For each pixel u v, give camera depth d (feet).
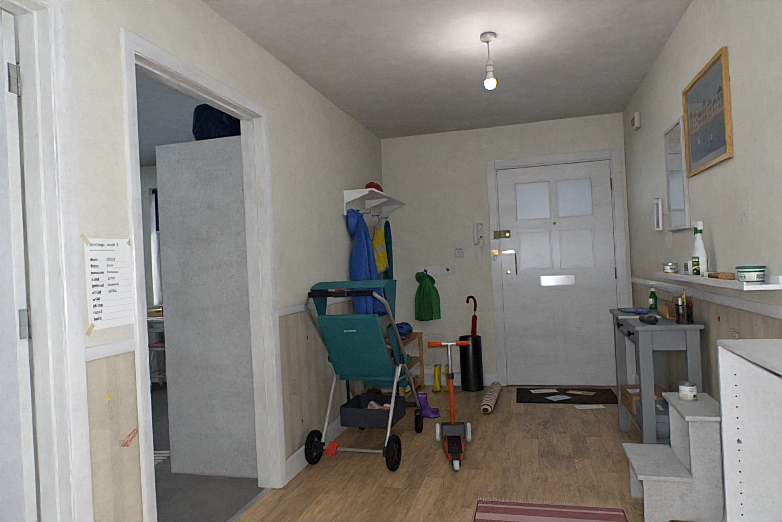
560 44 10.108
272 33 9.027
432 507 8.359
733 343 4.969
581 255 15.517
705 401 7.687
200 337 10.173
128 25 6.325
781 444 5.047
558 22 9.149
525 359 15.944
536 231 15.828
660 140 11.093
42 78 5.277
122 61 6.181
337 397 12.308
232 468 10.018
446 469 9.864
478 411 13.542
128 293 6.109
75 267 5.359
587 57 10.843
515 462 10.031
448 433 11.128
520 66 11.172
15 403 5.203
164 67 6.929
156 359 19.351
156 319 17.479
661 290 11.677
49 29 5.255
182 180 10.246
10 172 5.220
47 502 5.308
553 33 9.593
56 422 5.269
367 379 11.032
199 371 10.185
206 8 7.927
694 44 8.583
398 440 10.073
